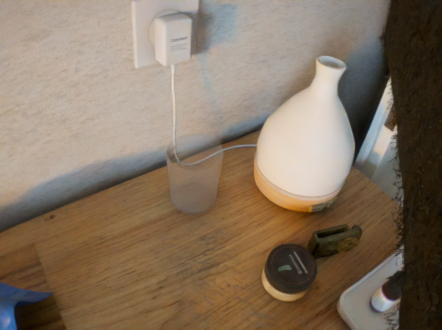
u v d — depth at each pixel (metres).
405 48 0.080
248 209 0.445
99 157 0.434
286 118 0.397
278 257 0.351
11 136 0.334
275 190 0.430
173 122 0.477
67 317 0.308
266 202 0.457
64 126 0.373
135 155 0.472
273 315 0.338
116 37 0.346
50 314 0.306
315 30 0.533
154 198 0.444
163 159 0.511
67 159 0.403
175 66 0.387
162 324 0.319
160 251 0.385
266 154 0.419
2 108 0.308
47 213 0.404
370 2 0.572
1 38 0.263
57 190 0.422
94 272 0.353
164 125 0.470
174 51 0.361
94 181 0.453
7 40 0.269
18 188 0.379
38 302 0.313
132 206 0.430
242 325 0.327
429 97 0.051
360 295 0.355
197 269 0.372
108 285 0.344
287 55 0.532
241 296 0.352
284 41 0.507
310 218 0.442
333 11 0.529
